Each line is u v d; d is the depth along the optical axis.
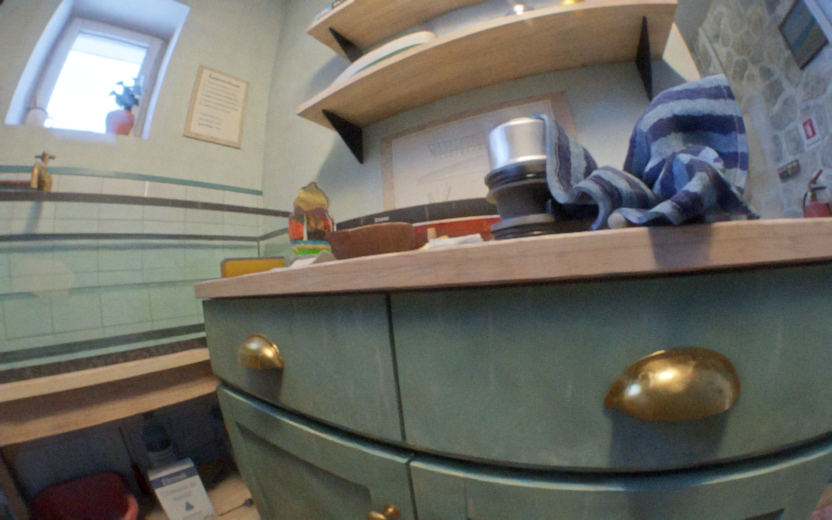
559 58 0.498
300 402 0.307
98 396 0.269
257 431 0.373
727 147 0.160
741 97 0.925
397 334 0.238
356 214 0.825
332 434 0.300
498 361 0.201
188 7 0.593
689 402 0.120
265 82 1.020
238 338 0.368
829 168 0.408
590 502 0.169
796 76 0.412
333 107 0.661
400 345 0.237
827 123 0.338
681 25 1.056
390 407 0.247
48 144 0.292
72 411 0.213
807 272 0.092
